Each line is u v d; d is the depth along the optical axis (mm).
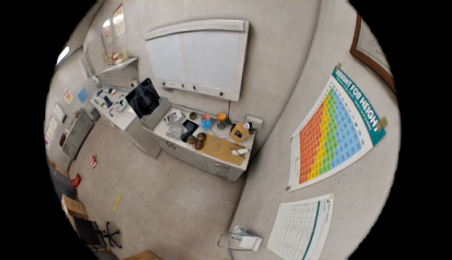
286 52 479
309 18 246
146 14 421
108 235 503
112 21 375
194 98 1068
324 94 278
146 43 614
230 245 657
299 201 261
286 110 724
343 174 132
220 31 470
